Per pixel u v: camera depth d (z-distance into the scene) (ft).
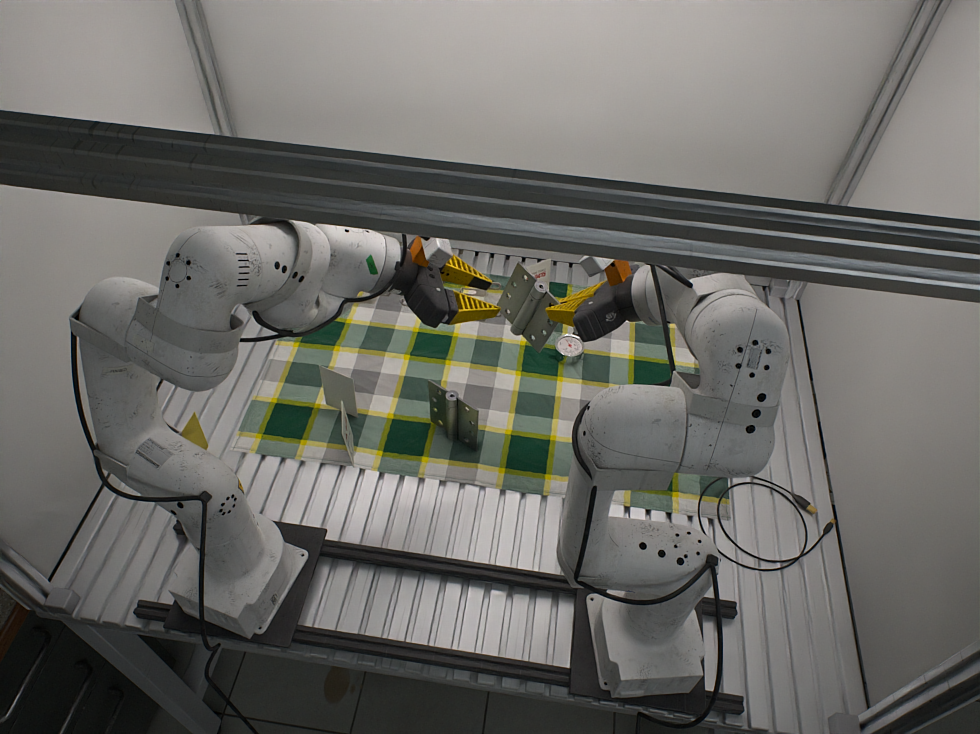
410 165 1.245
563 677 3.175
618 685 2.972
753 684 3.246
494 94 4.107
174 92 3.975
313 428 4.043
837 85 3.789
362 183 1.209
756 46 3.696
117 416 2.679
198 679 4.966
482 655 3.224
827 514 3.802
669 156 4.246
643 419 2.116
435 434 4.021
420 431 4.052
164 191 1.282
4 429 3.039
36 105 2.978
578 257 4.935
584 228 1.235
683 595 2.592
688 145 4.174
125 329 2.334
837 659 3.367
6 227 2.903
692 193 1.219
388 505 3.756
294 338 4.454
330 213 1.263
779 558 3.665
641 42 3.765
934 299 3.116
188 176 1.246
